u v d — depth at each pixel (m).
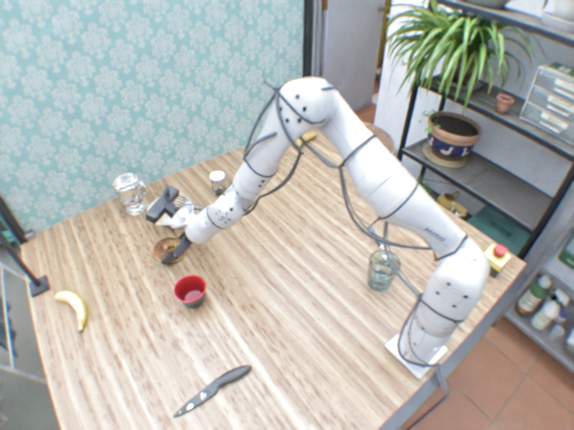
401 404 0.688
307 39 1.306
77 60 0.871
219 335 0.817
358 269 0.968
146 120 1.119
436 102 1.845
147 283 0.928
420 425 1.292
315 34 2.542
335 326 0.836
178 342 0.800
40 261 0.975
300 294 0.907
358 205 1.172
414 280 0.937
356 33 2.756
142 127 1.124
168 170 1.288
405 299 0.891
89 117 0.987
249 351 0.787
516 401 1.326
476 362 1.486
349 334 0.819
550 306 1.349
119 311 0.858
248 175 0.692
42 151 0.944
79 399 0.679
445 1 1.190
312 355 0.780
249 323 0.842
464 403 1.346
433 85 1.446
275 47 1.271
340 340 0.808
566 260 1.244
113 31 0.890
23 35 0.741
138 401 0.688
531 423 1.243
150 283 0.928
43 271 0.947
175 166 1.298
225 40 1.130
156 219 0.832
